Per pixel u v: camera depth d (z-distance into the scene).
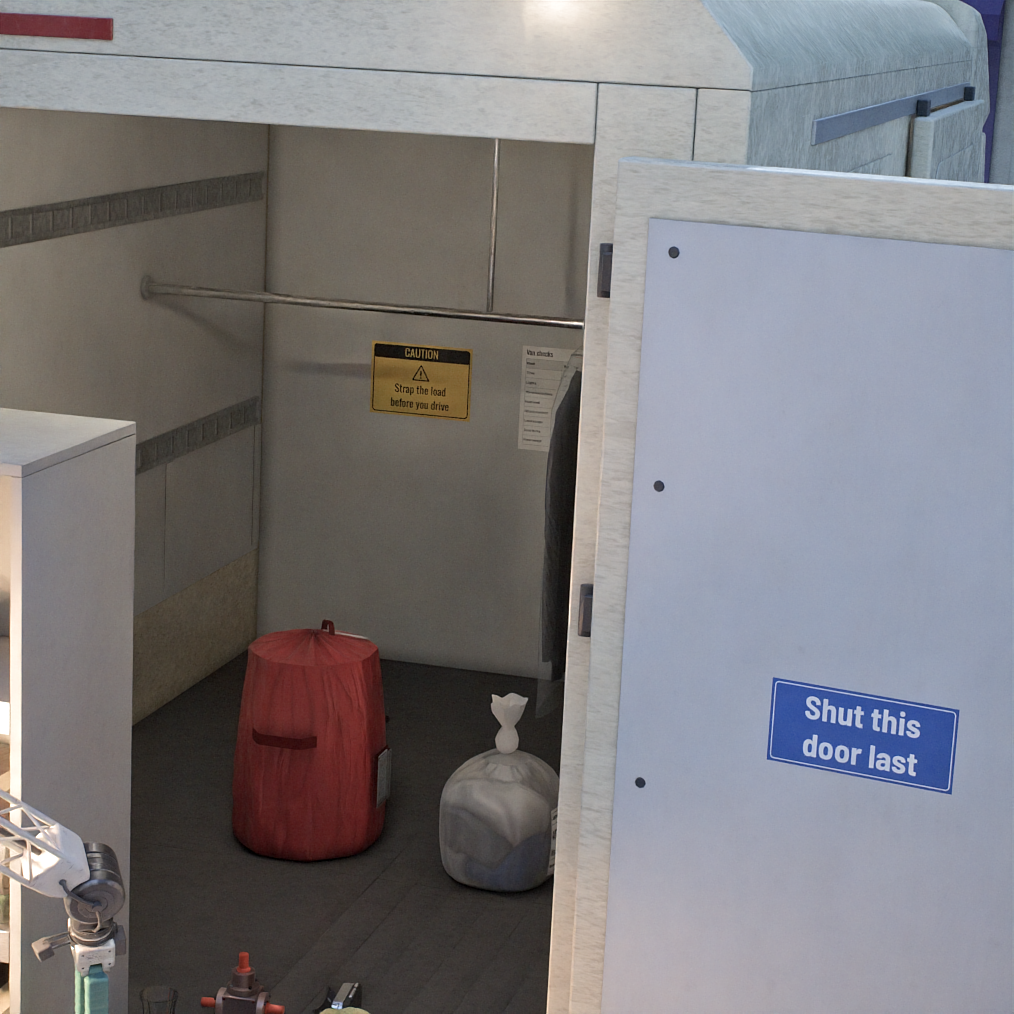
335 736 5.108
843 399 2.805
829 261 2.783
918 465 2.778
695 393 2.889
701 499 2.910
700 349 2.876
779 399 2.841
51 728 3.647
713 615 2.931
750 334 2.843
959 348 2.731
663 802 3.008
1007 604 2.759
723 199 2.833
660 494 2.934
